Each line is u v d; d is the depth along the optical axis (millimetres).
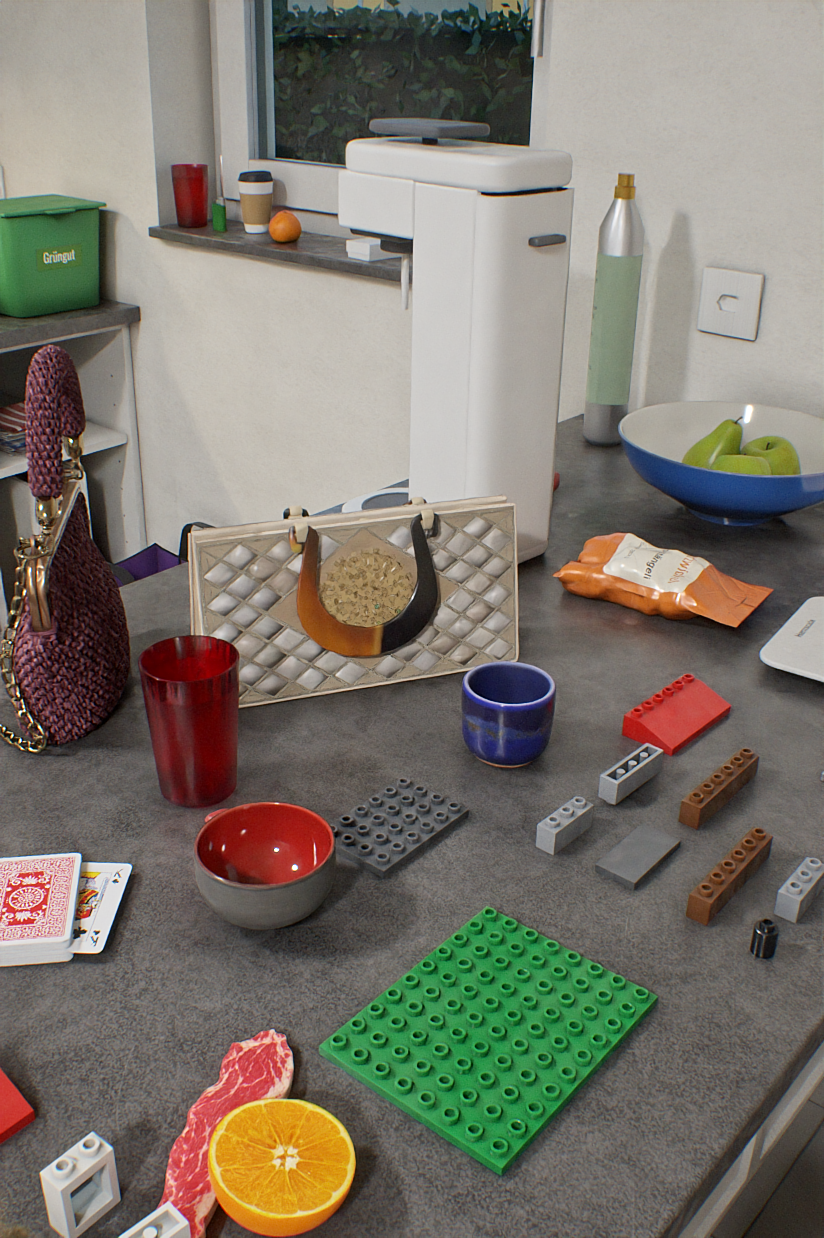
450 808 874
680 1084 659
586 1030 686
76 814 874
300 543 994
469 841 856
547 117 1692
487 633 1076
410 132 1158
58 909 755
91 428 2612
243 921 737
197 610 1021
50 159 2475
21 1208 579
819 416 1576
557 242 1134
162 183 2294
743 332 1598
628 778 895
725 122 1526
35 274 2298
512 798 905
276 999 712
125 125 2286
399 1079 646
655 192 1623
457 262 1139
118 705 1015
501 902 797
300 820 800
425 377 1216
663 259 1648
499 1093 644
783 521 1431
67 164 2443
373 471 2155
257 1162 569
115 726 985
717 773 906
